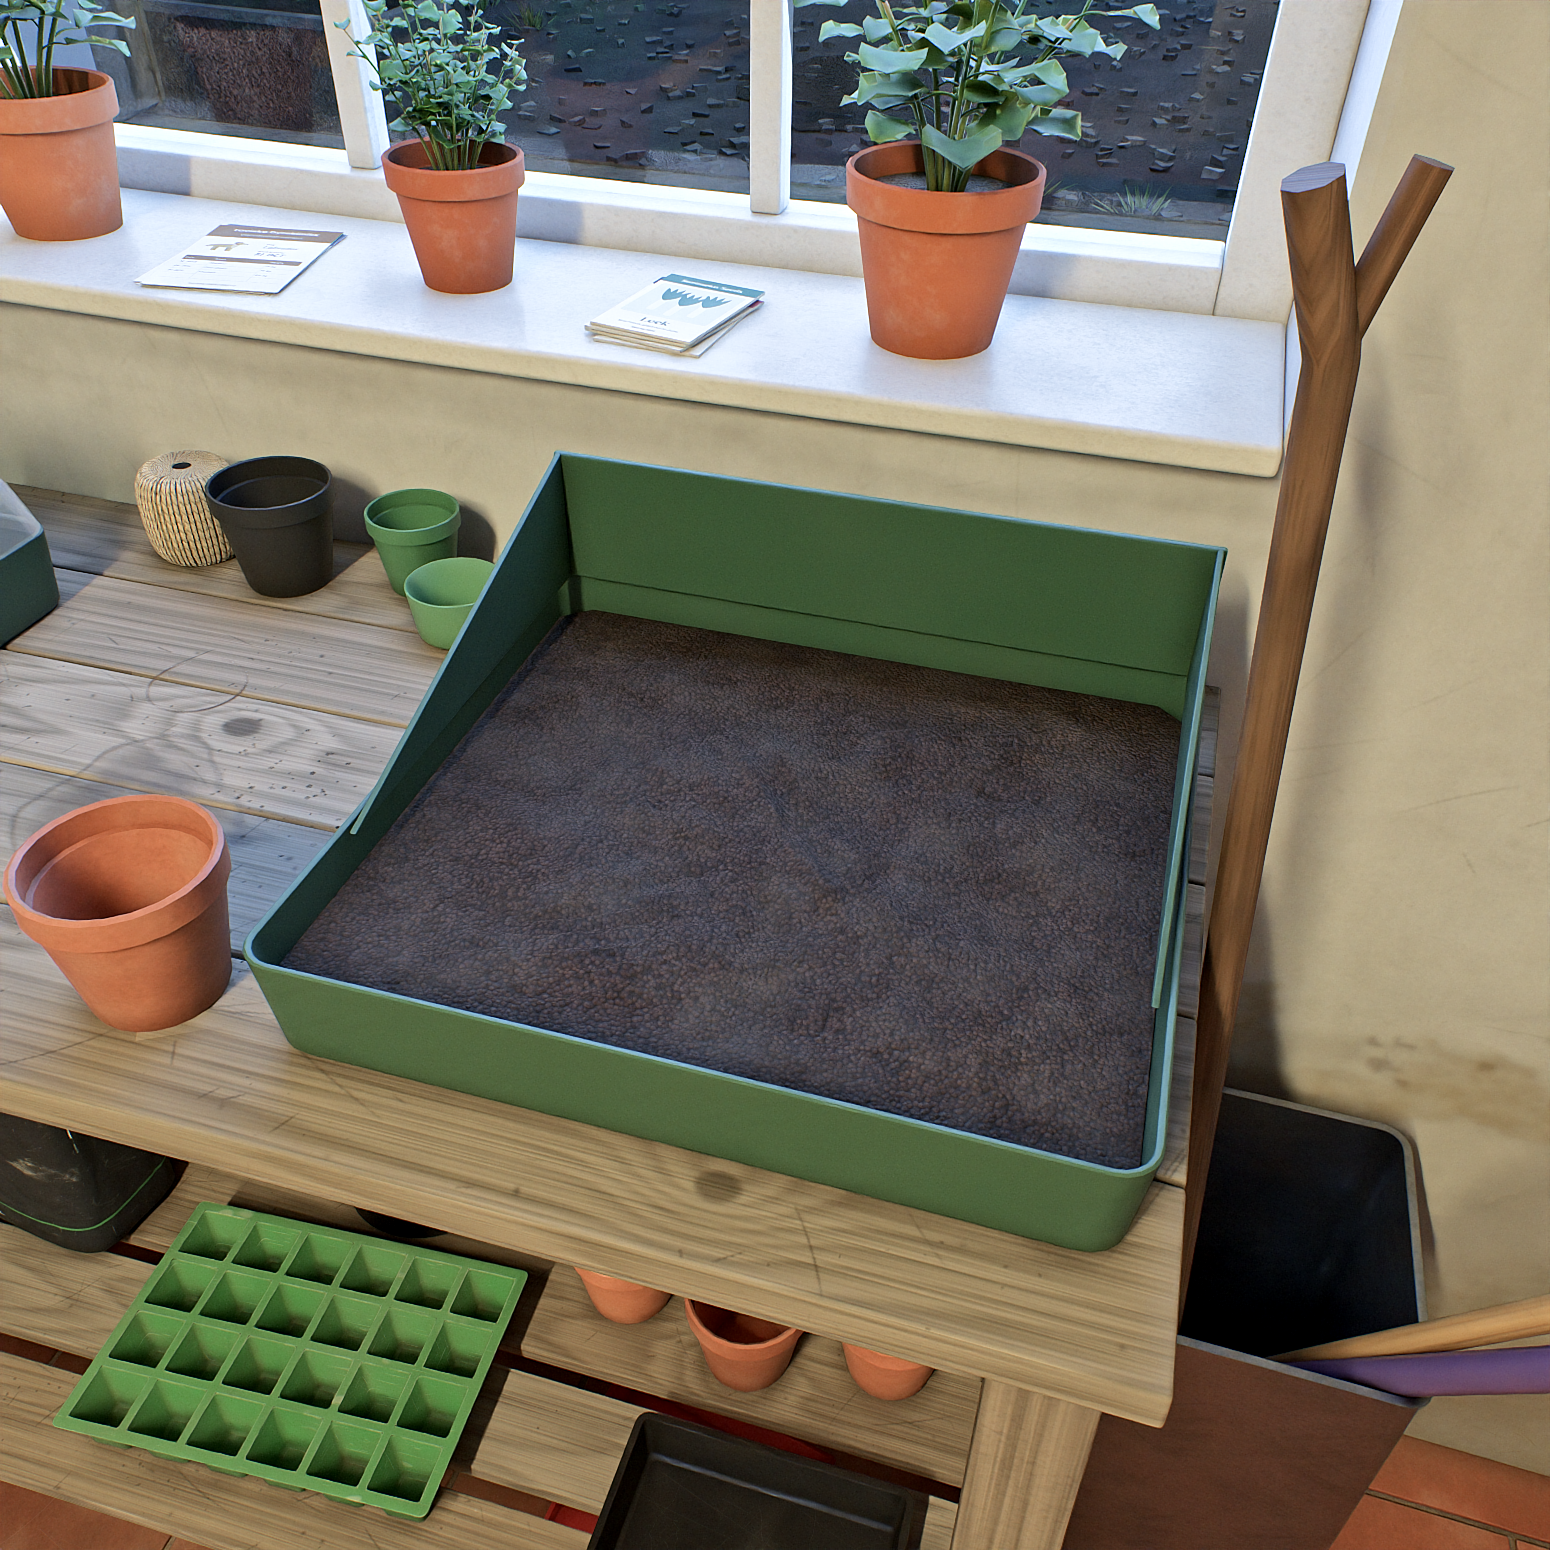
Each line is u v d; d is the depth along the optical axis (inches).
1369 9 36.41
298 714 37.10
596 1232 24.82
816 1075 25.43
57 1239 52.30
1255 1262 49.93
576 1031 26.27
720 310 40.36
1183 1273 38.28
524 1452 47.11
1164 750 33.63
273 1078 27.44
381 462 43.48
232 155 48.46
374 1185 25.74
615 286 42.88
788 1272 24.26
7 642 39.57
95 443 46.24
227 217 47.28
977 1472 27.93
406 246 45.42
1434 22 29.29
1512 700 37.47
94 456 46.57
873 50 33.22
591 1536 43.19
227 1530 45.11
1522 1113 45.85
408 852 30.25
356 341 40.04
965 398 36.58
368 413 42.47
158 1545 52.96
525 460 41.87
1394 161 30.88
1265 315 41.48
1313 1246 48.60
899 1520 44.76
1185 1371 39.59
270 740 36.17
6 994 29.09
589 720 34.21
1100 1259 24.58
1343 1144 45.44
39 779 34.72
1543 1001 43.09
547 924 28.44
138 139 49.68
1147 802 32.03
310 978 25.82
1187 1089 27.61
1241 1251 49.81
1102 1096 25.30
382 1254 51.01
